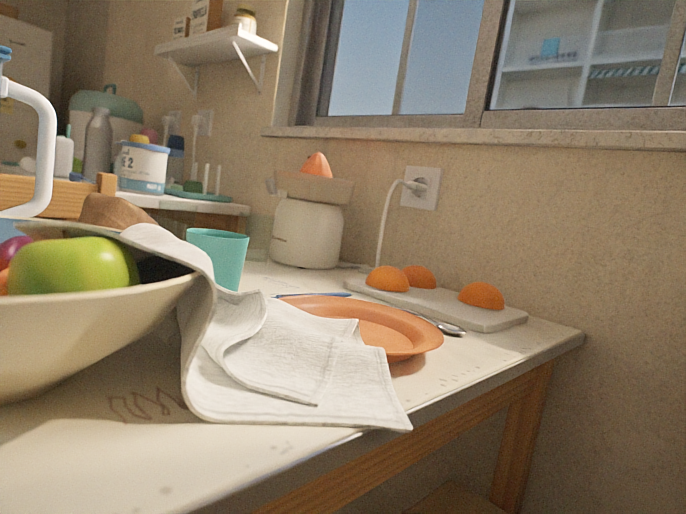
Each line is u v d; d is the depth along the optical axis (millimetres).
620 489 658
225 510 216
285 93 1253
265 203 1253
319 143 1104
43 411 255
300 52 1248
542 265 736
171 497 203
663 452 622
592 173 686
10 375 213
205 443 248
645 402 637
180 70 1602
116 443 236
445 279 860
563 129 772
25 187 819
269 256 932
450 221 854
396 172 942
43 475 205
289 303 502
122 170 1039
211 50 1300
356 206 1019
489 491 796
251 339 386
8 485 196
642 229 641
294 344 367
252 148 1297
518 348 534
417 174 893
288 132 1156
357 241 1016
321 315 522
